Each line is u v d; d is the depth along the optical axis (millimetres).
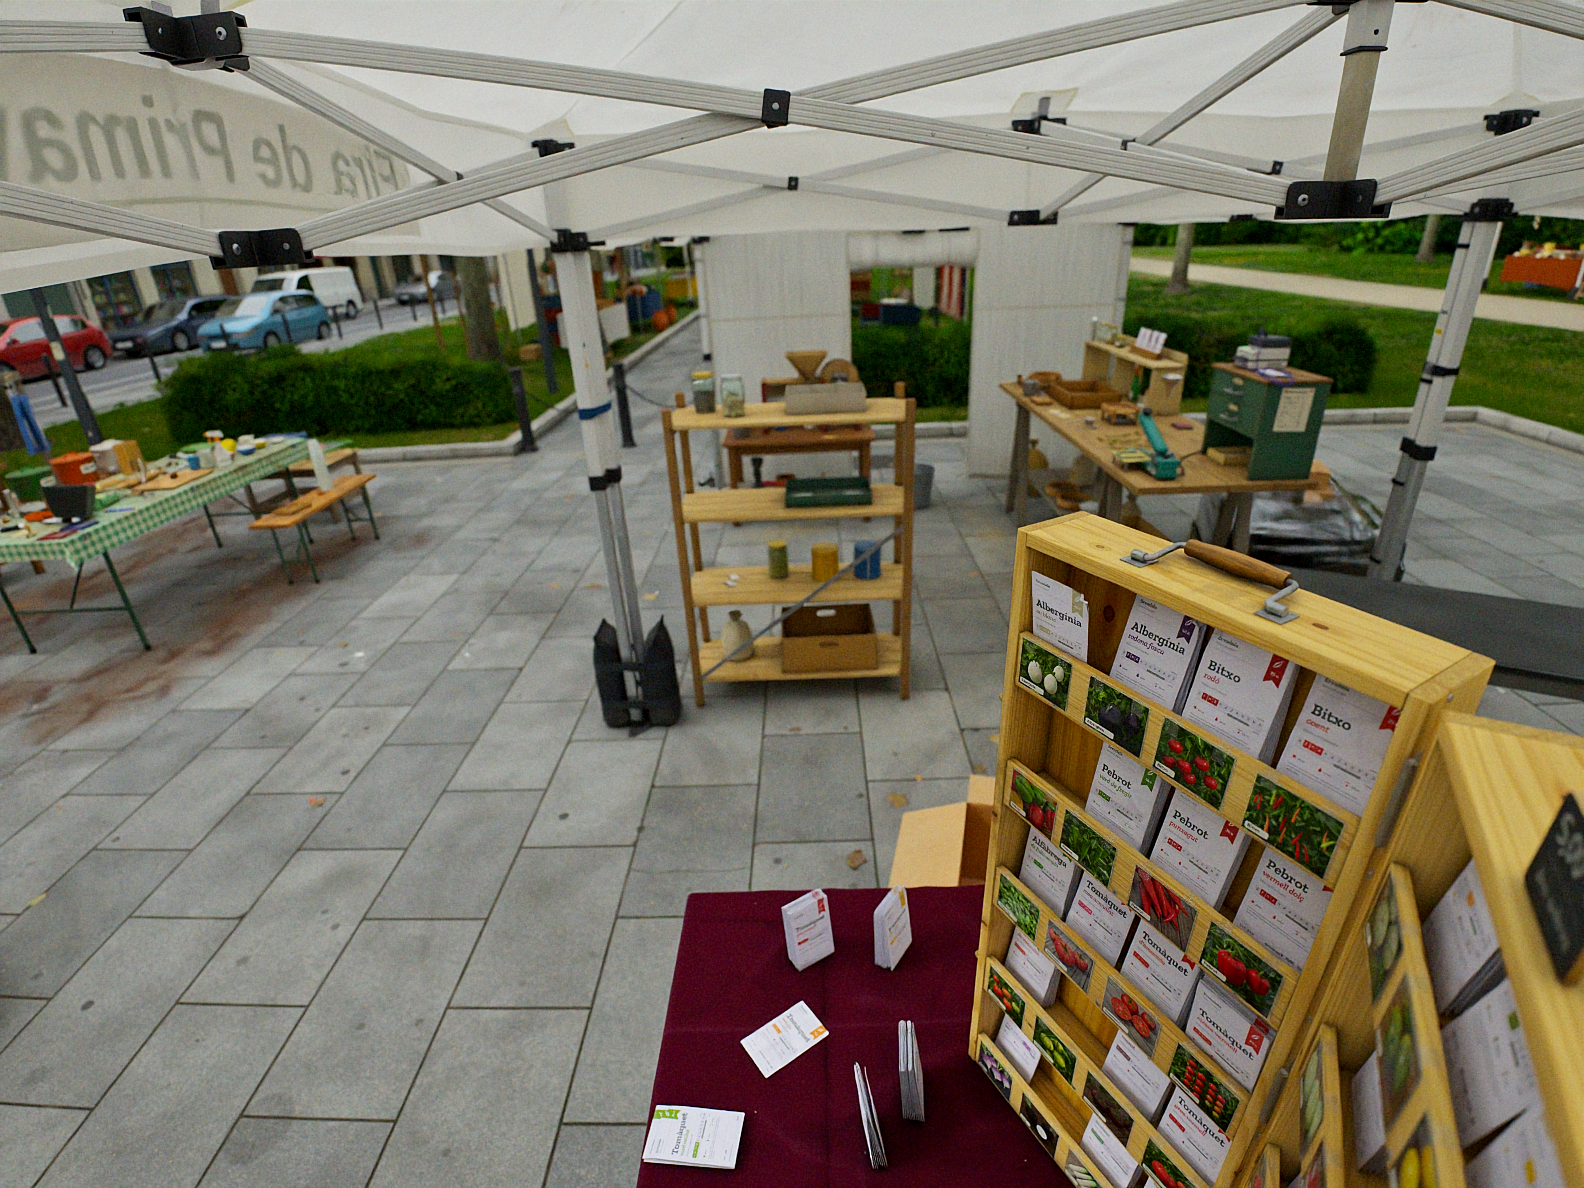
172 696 3509
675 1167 959
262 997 2023
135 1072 1824
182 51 884
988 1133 980
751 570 3315
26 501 5138
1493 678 1941
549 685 3468
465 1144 1665
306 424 8060
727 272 5238
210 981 2072
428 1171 1613
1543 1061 251
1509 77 2003
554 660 3677
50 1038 1908
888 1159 958
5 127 719
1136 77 2013
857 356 7638
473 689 3462
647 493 6062
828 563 3146
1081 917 833
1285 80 2025
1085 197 2315
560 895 2332
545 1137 1676
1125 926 786
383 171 1400
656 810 2670
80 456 5521
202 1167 1619
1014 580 751
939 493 5738
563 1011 1968
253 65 995
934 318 16011
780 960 1243
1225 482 3017
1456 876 452
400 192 1411
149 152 894
